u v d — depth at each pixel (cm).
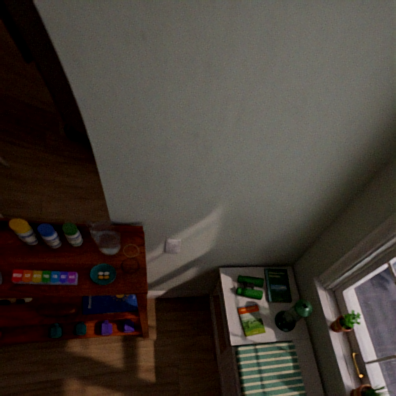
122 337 172.3
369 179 110.4
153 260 143.1
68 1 60.8
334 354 130.4
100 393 158.4
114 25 62.1
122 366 166.3
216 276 171.4
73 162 209.0
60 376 156.8
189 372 174.4
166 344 177.2
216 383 176.1
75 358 161.8
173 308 187.0
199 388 172.5
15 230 95.4
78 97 70.7
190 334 183.4
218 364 177.3
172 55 65.4
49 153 206.6
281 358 140.7
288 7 63.6
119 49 64.3
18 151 201.0
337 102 80.0
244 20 63.2
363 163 102.1
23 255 101.1
